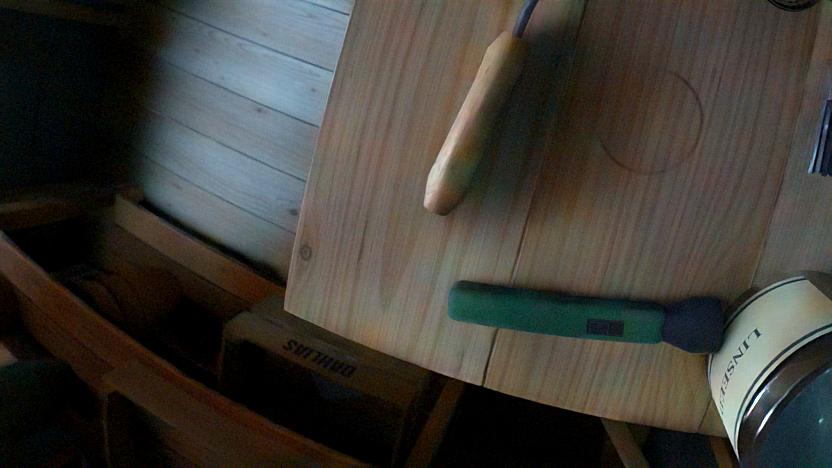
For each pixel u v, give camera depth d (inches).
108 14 45.50
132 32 48.98
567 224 13.62
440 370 12.95
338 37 48.57
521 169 13.87
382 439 37.62
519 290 12.93
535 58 14.32
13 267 24.30
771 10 14.42
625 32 14.39
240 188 46.30
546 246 13.53
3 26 32.97
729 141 13.89
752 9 14.44
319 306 13.25
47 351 23.49
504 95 13.41
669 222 13.58
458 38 14.44
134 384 21.46
